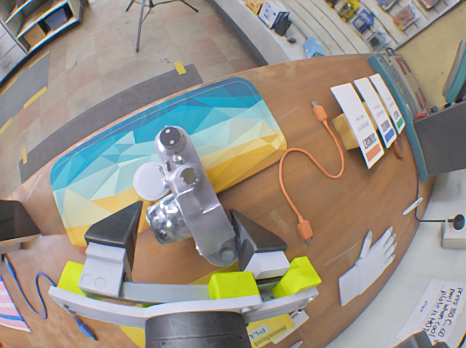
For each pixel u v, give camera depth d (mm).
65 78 878
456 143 180
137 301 63
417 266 208
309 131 250
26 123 752
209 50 1137
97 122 898
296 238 219
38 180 157
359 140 234
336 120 253
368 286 221
